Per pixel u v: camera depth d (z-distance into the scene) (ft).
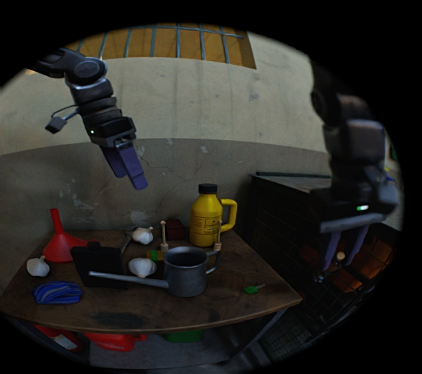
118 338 1.571
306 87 1.956
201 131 2.063
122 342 1.595
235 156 2.231
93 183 2.093
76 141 1.882
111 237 2.034
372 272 1.262
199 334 1.890
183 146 2.100
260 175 2.088
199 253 1.254
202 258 1.224
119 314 0.947
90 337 1.534
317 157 2.418
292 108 2.078
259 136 2.177
